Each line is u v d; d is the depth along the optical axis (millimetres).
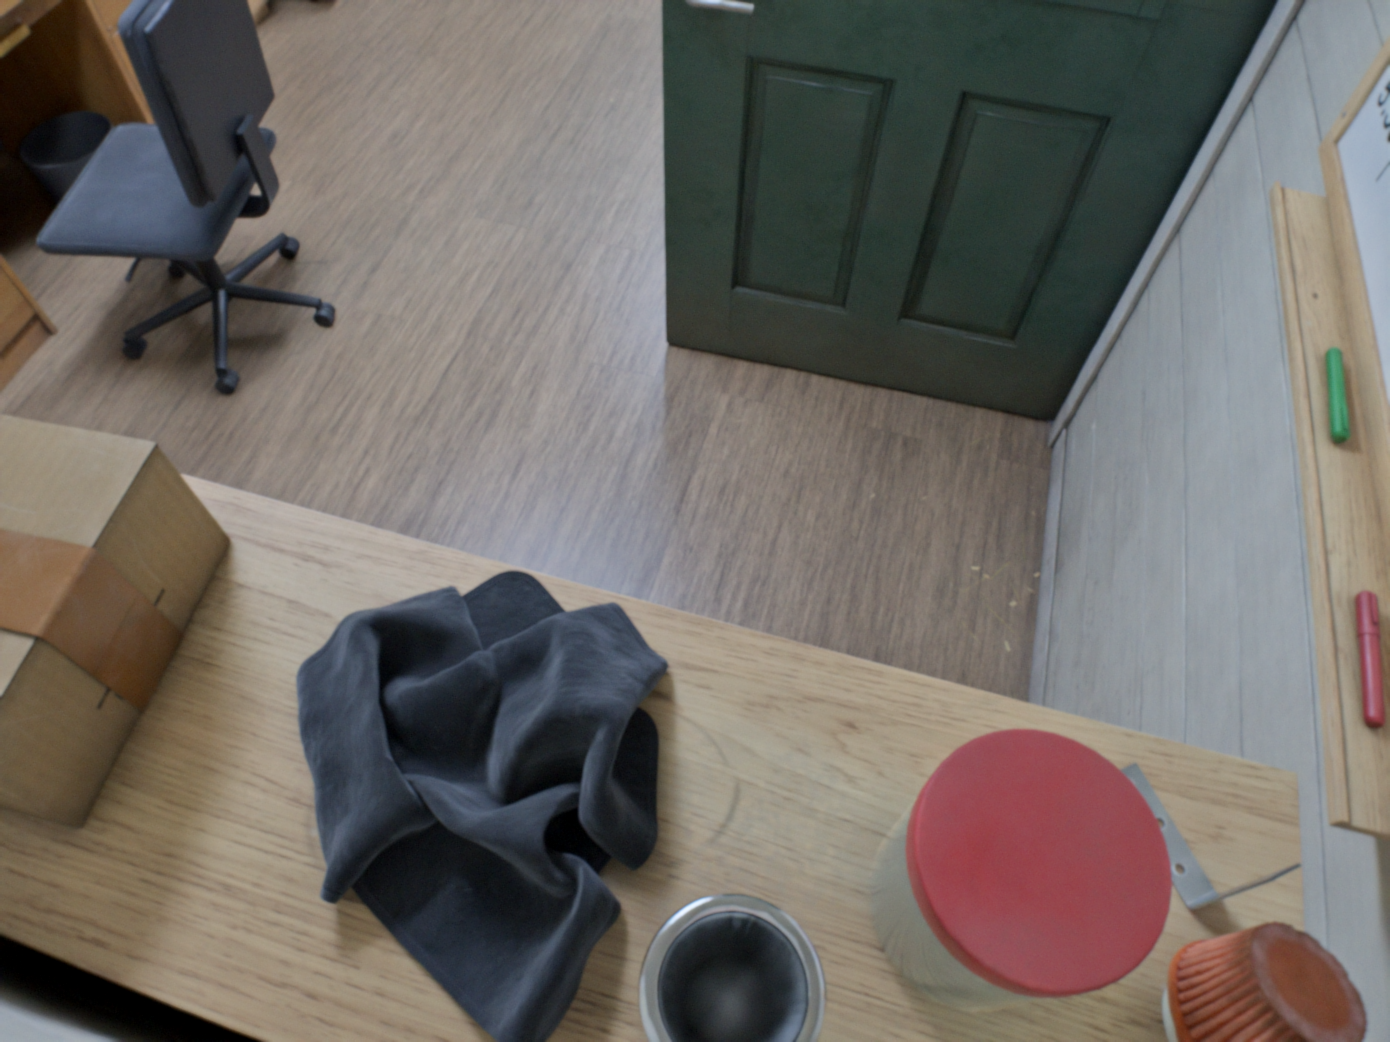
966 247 1970
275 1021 412
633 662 492
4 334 2309
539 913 437
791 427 2327
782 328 2310
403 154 2909
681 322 2383
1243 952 371
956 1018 418
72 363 2413
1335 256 1023
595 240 2696
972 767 370
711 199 2033
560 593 536
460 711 474
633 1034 413
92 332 2475
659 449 2283
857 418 2347
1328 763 705
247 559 544
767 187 1972
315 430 2299
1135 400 1733
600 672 475
